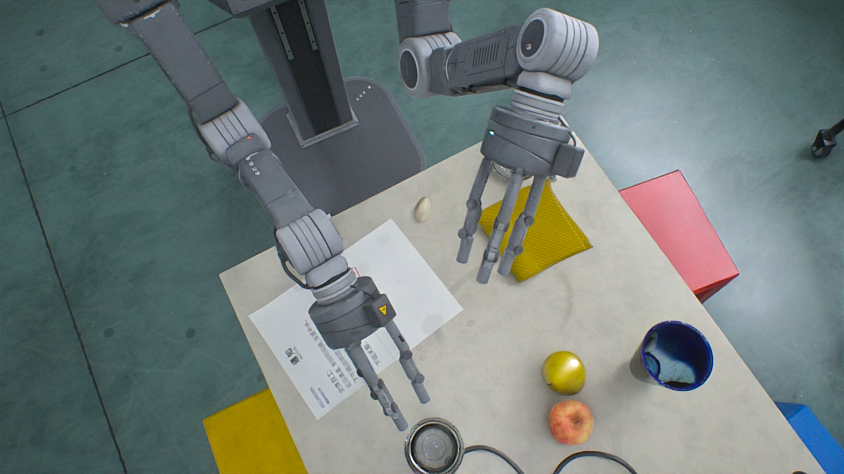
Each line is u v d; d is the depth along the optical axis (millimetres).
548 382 839
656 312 925
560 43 597
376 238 974
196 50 810
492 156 647
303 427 870
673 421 867
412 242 971
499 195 1000
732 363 896
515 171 642
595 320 922
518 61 643
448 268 955
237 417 1162
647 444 856
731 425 864
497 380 891
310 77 1354
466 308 931
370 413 876
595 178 1010
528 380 890
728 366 894
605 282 944
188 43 801
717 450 852
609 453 852
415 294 939
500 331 917
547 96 628
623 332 915
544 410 875
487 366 898
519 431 864
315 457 855
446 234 976
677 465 845
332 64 1349
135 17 759
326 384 891
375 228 981
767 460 846
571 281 945
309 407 879
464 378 892
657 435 860
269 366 902
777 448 852
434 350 908
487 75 715
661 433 861
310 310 754
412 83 886
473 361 901
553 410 829
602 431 863
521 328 919
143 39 770
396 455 854
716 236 1287
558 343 910
